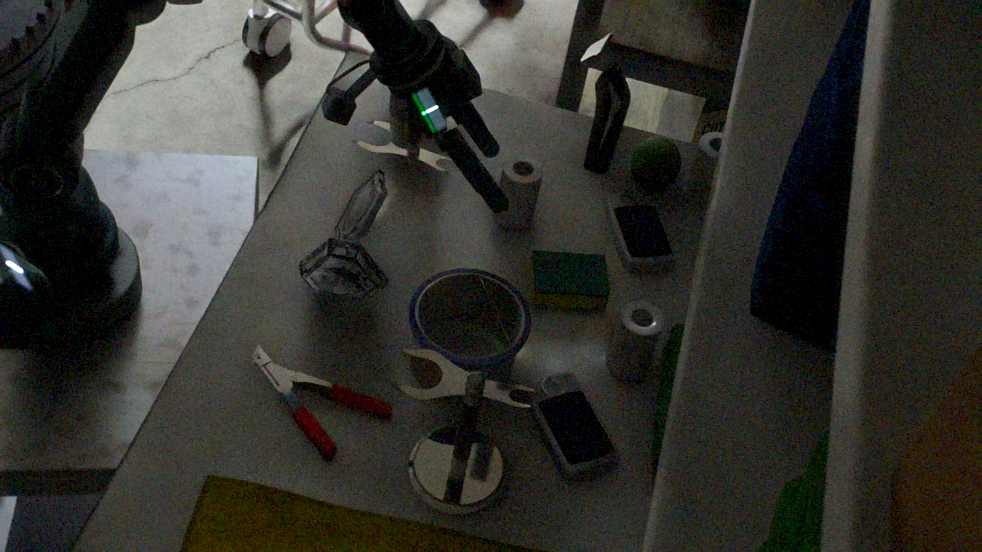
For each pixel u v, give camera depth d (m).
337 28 2.954
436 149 1.459
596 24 1.499
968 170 0.353
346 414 1.203
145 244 1.426
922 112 0.367
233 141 2.666
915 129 0.362
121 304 1.327
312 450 1.173
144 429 1.166
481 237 1.377
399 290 1.312
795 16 0.951
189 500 1.124
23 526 1.696
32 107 1.134
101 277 1.314
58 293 1.296
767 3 0.958
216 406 1.191
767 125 0.865
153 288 1.387
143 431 1.164
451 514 1.141
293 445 1.174
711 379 0.714
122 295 1.320
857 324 0.313
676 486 0.664
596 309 1.330
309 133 1.449
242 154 2.644
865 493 0.278
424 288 1.212
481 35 3.007
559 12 3.104
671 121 1.956
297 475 1.154
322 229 1.354
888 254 0.327
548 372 1.267
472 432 1.115
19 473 1.228
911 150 0.355
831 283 0.706
